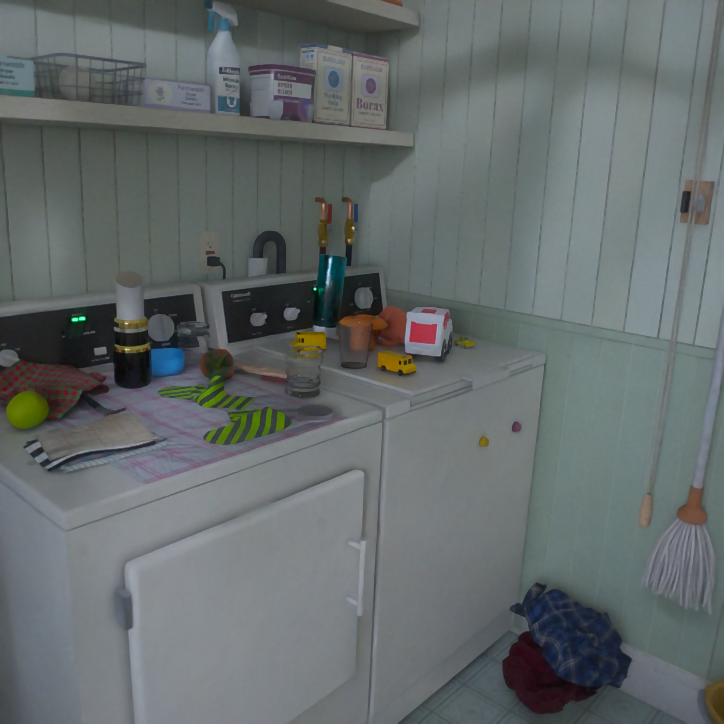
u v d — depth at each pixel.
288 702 1.388
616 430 1.901
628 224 1.791
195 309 1.825
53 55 1.375
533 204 1.958
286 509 1.273
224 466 1.186
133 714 1.148
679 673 1.875
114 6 1.634
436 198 2.171
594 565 2.010
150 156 1.783
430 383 1.614
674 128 1.678
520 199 1.982
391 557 1.614
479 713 1.893
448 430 1.685
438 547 1.760
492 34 1.954
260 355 1.842
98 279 1.746
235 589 1.218
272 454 1.264
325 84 1.961
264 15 1.948
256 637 1.281
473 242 2.108
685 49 1.631
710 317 1.694
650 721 1.879
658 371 1.799
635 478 1.886
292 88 1.816
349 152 2.299
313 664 1.423
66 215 1.654
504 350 1.942
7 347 1.481
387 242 2.328
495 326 2.105
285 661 1.356
